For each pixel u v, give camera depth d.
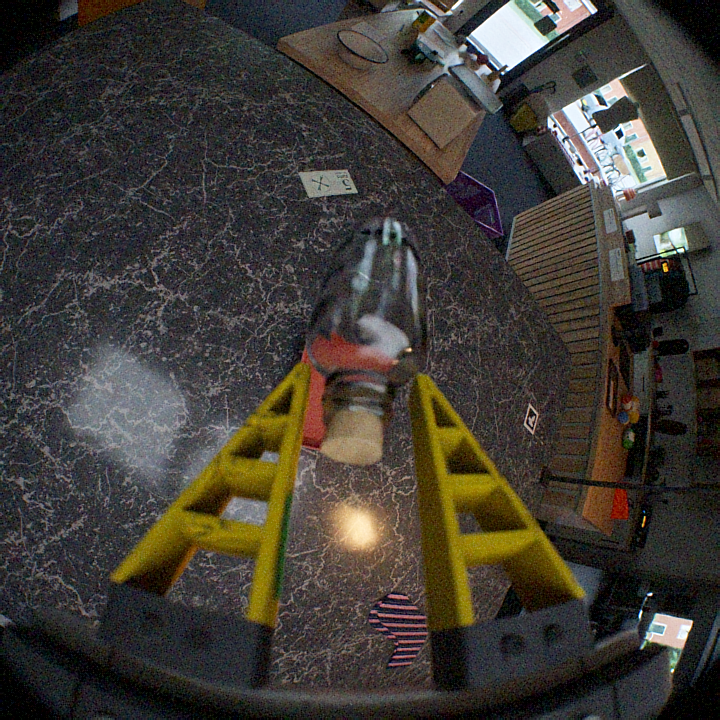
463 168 2.276
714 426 1.554
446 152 0.774
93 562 0.290
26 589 0.213
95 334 0.342
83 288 0.334
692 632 2.015
